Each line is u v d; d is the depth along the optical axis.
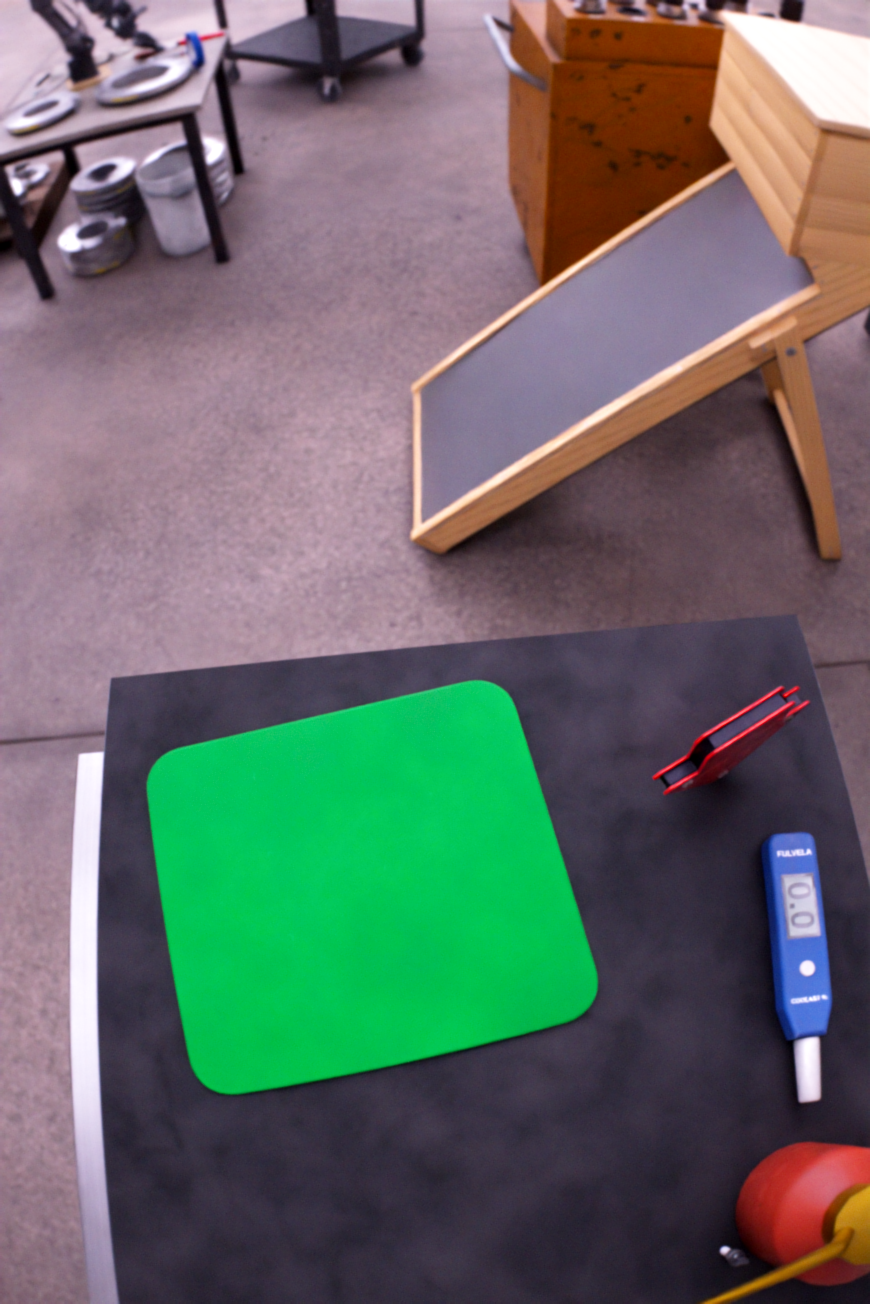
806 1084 0.446
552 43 1.414
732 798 0.548
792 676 0.587
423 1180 0.447
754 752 0.562
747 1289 0.276
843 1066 0.462
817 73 0.917
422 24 2.772
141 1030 0.490
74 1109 0.494
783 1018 0.470
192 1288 0.412
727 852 0.532
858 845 0.528
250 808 0.554
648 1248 0.420
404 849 0.539
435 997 0.496
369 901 0.525
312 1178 0.448
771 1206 0.373
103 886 0.534
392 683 0.595
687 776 0.497
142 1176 0.446
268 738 0.577
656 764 0.561
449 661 0.601
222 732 0.582
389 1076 0.477
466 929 0.515
